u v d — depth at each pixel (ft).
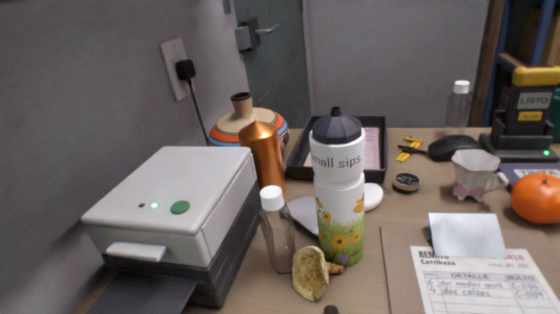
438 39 5.952
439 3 5.644
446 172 1.882
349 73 6.711
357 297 1.224
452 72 6.190
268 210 1.208
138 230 1.102
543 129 1.841
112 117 1.536
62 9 1.261
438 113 6.677
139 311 1.083
